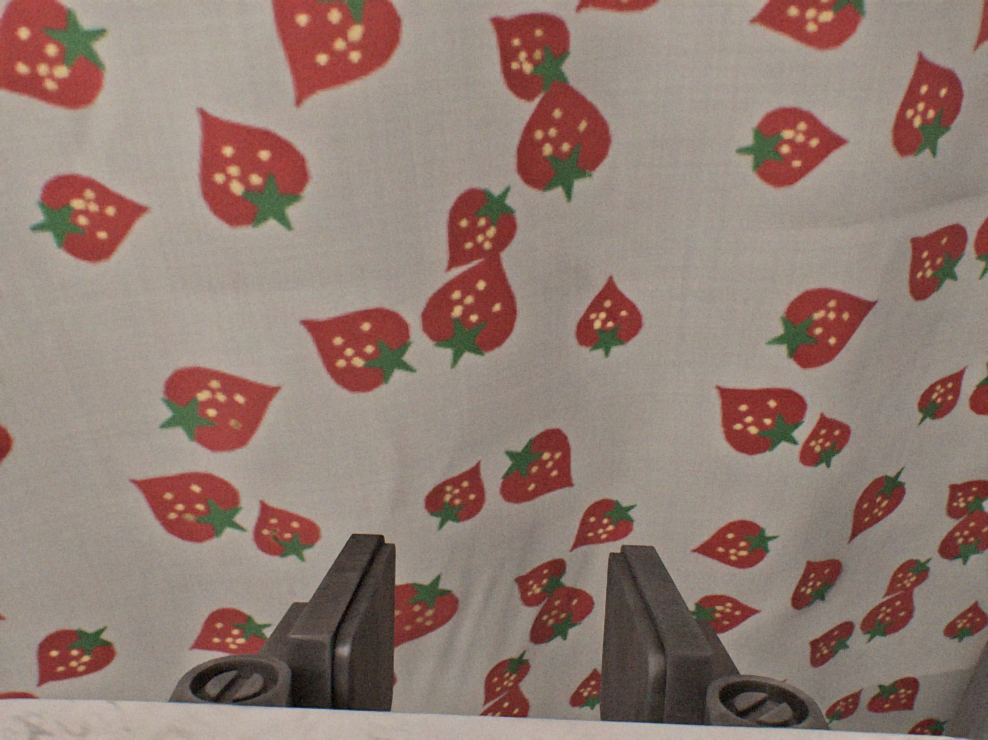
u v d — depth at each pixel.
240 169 0.148
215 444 0.180
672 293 0.196
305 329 0.167
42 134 0.142
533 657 0.251
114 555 0.191
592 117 0.170
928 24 0.163
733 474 0.222
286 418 0.177
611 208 0.183
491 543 0.215
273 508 0.190
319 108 0.145
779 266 0.188
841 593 0.265
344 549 0.116
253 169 0.148
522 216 0.172
